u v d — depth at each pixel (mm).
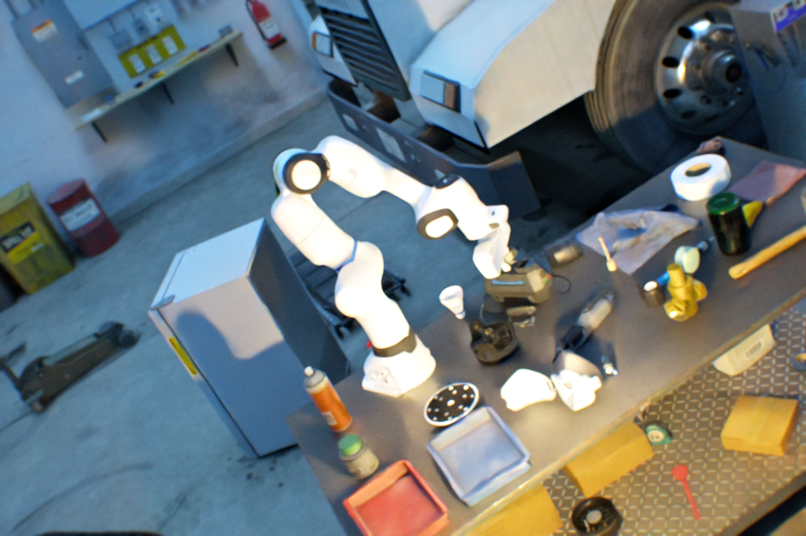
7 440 5497
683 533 2523
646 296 2416
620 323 2434
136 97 7727
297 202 2392
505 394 2284
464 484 2191
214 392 4053
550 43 3803
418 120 6845
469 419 2333
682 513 2578
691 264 2319
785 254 2371
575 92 3912
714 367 2987
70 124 7611
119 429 5014
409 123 6893
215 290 3783
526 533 2683
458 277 4763
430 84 4092
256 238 3995
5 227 7185
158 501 4297
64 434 5244
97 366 5791
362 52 4793
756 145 4407
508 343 2532
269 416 4095
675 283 2292
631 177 4824
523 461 2121
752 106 4349
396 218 5651
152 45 7612
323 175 2345
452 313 2827
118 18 7495
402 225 5537
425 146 4407
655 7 3988
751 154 2823
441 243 5140
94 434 5090
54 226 7810
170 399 5038
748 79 4234
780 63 3777
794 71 3976
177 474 4412
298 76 8147
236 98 8017
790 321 3006
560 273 2748
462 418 2379
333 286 5007
